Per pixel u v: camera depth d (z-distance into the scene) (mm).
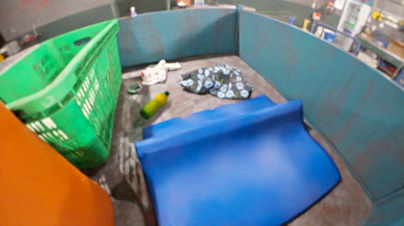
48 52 551
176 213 300
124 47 814
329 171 371
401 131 224
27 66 411
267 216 301
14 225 76
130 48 833
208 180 362
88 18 2054
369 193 318
